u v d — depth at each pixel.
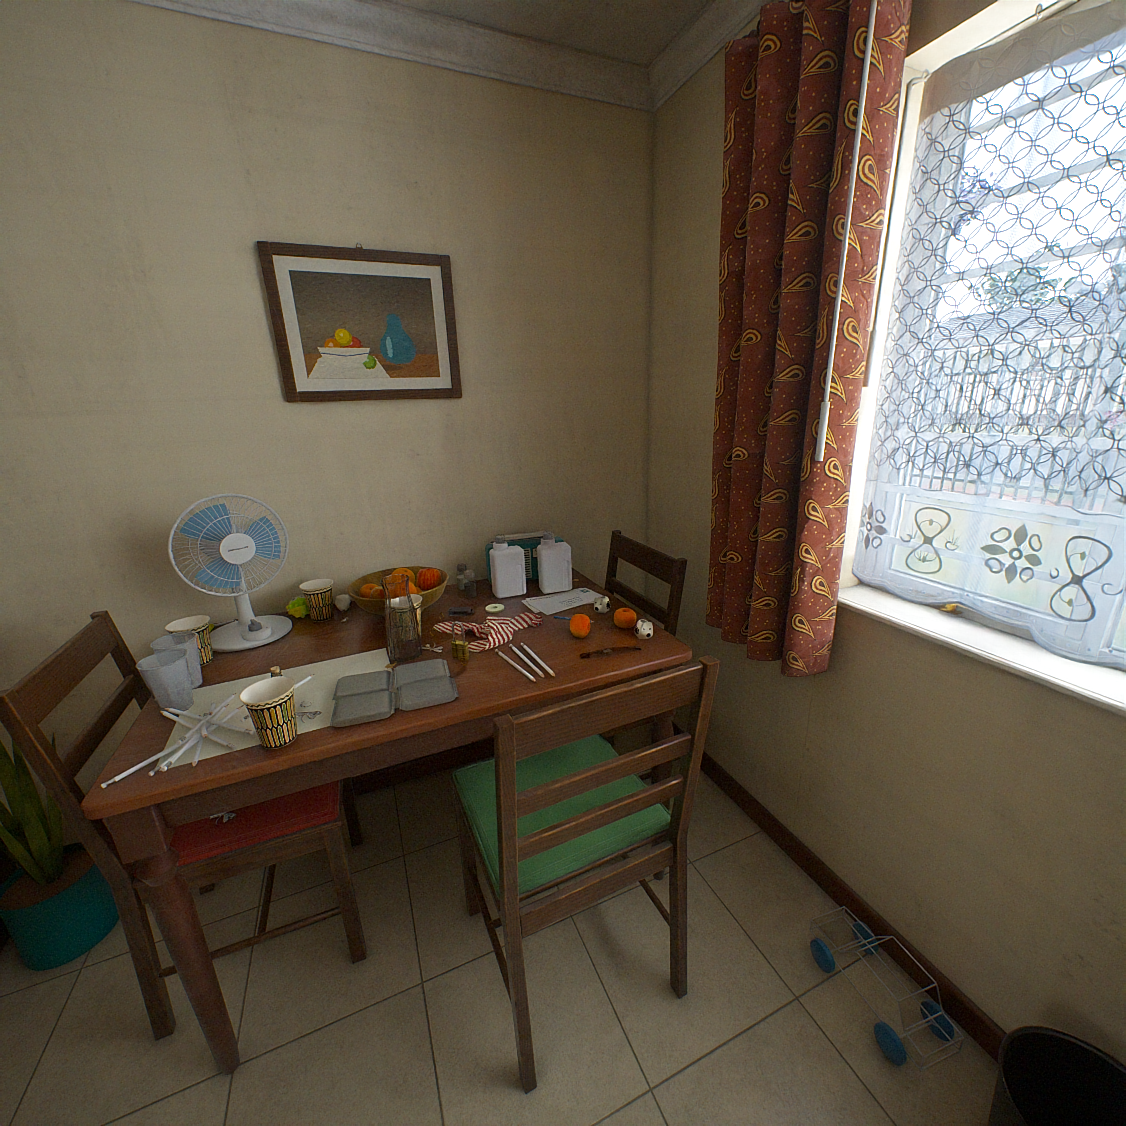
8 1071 1.090
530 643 1.296
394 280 1.448
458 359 1.565
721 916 1.364
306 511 1.527
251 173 1.271
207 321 1.315
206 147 1.226
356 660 1.238
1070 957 0.914
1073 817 0.879
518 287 1.596
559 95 1.497
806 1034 1.107
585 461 1.850
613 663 1.184
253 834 1.105
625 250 1.699
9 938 1.370
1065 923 0.913
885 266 1.035
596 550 1.970
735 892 1.429
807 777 1.436
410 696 1.039
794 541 1.197
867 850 1.285
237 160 1.254
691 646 1.868
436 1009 1.176
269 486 1.471
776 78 0.983
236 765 0.884
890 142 0.886
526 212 1.547
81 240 1.184
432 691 1.054
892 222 1.053
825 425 0.994
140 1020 1.174
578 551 1.940
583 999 1.186
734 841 1.593
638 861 1.045
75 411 1.260
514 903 0.907
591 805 1.149
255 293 1.338
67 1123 1.007
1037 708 0.904
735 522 1.260
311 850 1.157
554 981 1.224
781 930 1.323
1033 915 0.959
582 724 0.813
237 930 1.371
